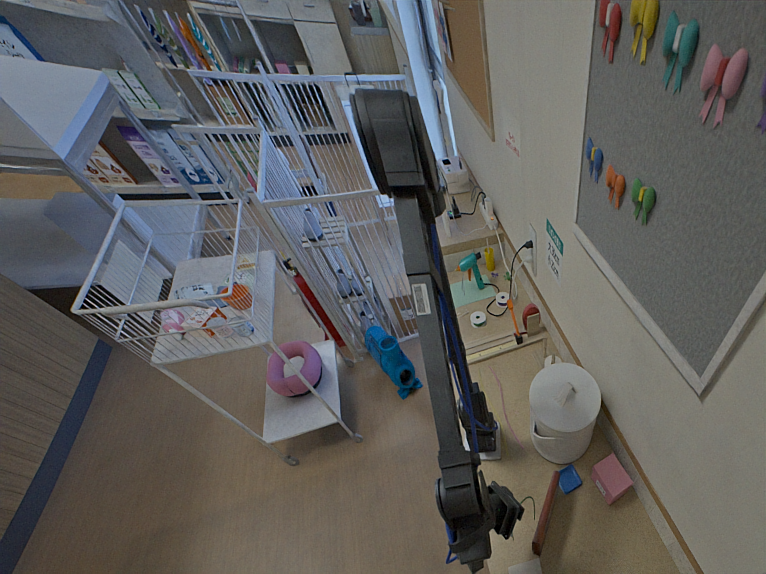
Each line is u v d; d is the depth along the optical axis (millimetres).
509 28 755
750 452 431
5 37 2290
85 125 1849
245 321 1149
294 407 1654
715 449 491
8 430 1564
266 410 1638
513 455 838
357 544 1525
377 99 293
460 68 1179
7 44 2302
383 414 1915
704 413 491
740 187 343
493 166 1151
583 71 544
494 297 1173
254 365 2068
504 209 1170
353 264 1747
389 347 1775
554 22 587
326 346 1883
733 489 479
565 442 735
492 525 424
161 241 2218
